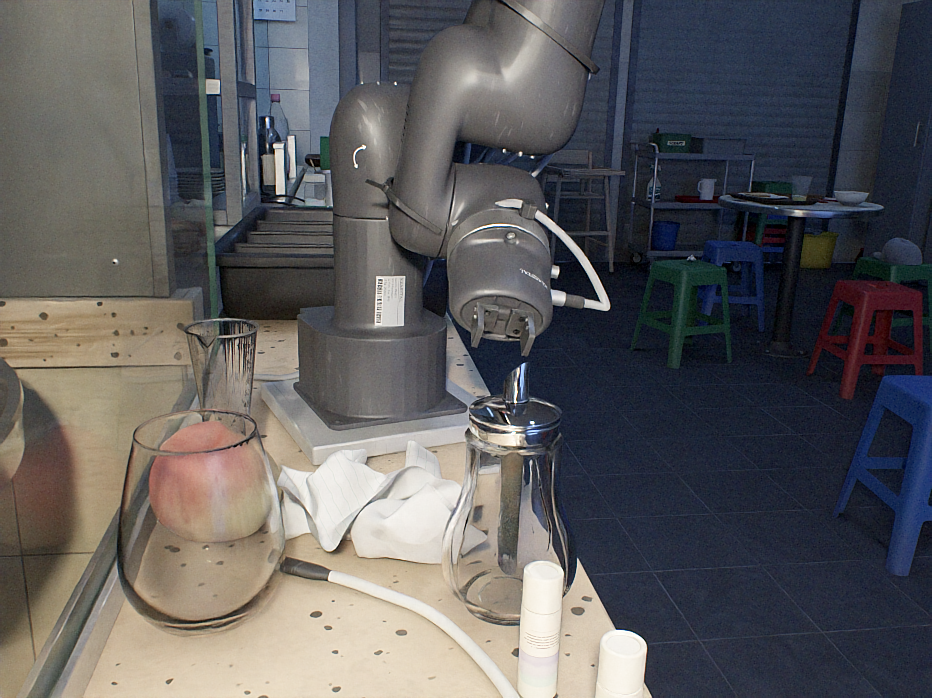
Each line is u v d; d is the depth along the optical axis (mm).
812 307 5304
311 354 759
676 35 6307
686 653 1857
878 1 6463
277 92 4332
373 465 689
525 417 451
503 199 628
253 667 438
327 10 4260
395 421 737
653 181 6065
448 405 770
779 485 2720
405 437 714
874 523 2482
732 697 1720
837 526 2457
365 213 708
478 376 927
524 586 408
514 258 599
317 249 1189
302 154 4433
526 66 590
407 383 733
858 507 2583
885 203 6358
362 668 440
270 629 470
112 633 463
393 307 732
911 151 6063
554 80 596
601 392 3577
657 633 1925
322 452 683
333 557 547
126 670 433
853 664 1836
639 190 6590
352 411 734
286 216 1530
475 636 470
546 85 596
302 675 433
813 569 2219
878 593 2115
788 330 4244
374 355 718
